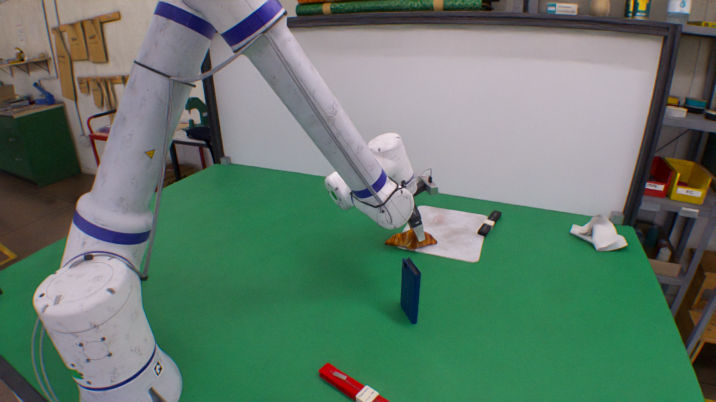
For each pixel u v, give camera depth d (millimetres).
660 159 1562
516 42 1189
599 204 1275
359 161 757
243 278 1022
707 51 1449
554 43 1142
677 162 1541
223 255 1130
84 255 596
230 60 557
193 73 670
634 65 1064
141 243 713
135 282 647
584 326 808
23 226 3032
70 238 657
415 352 772
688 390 611
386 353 772
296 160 1750
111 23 3109
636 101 1101
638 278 953
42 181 3896
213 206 1451
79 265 586
